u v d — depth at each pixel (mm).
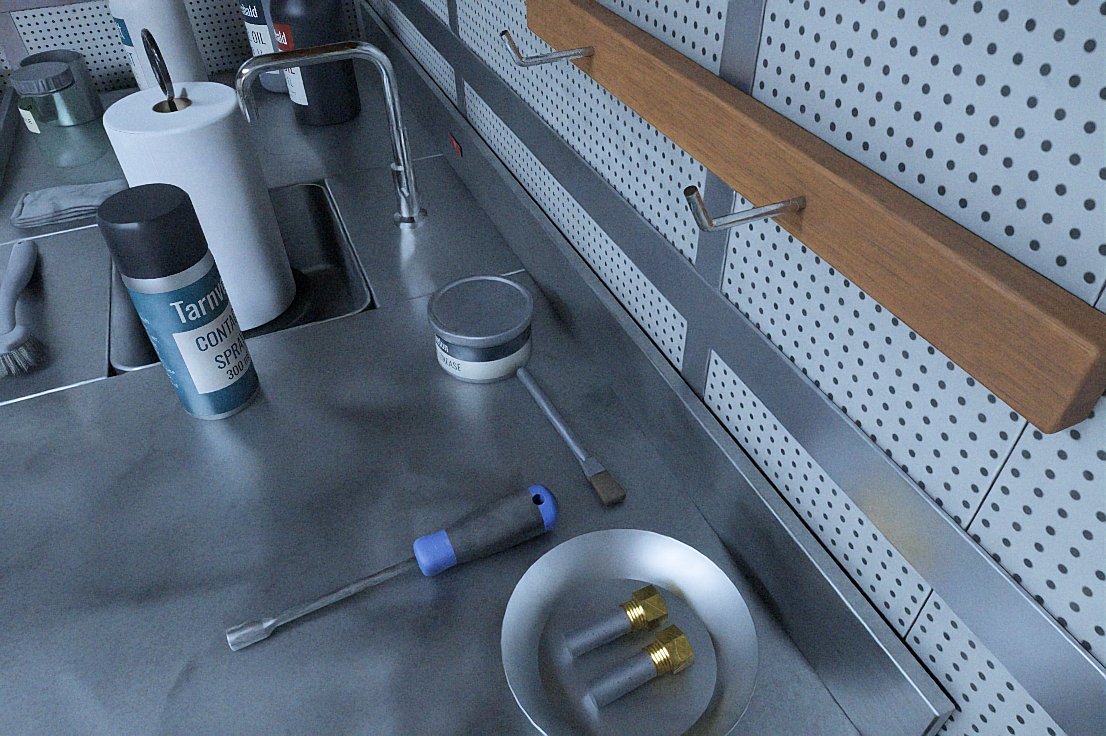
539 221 718
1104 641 284
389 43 1133
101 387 671
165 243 529
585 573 500
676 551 493
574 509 560
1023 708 332
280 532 549
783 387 432
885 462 367
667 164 493
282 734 441
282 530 551
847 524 417
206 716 449
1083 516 278
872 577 409
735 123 371
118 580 521
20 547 543
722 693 437
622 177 560
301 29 990
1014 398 264
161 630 492
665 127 435
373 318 740
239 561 531
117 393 665
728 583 471
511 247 826
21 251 814
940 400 329
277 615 485
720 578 475
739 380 483
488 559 529
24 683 466
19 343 670
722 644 461
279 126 1085
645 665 440
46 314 754
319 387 666
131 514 564
